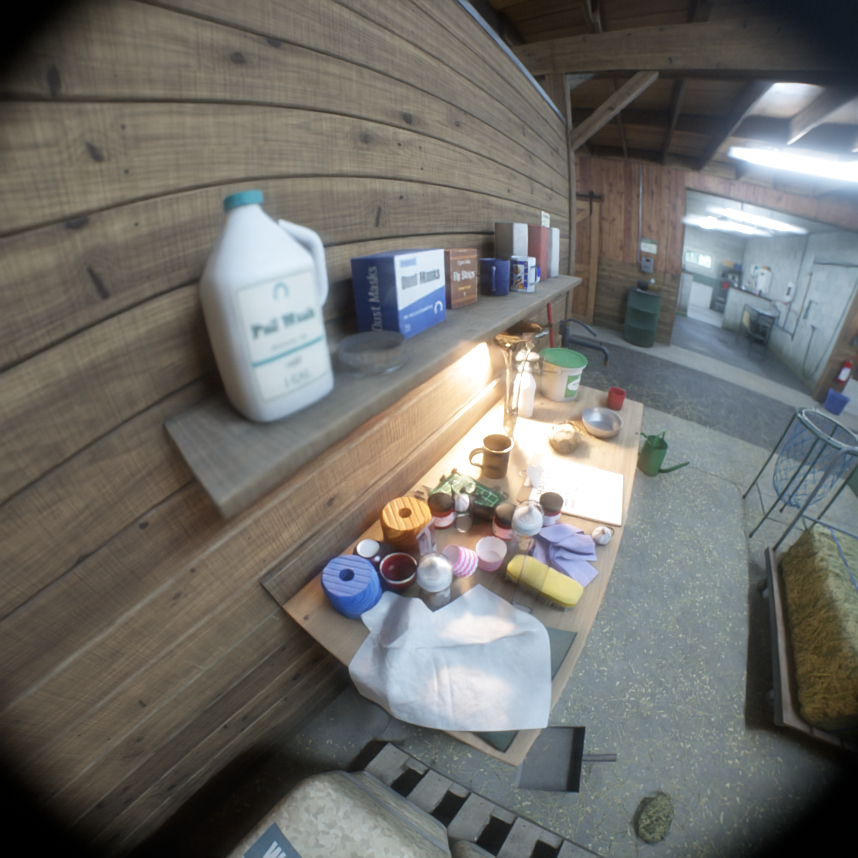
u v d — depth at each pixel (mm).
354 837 251
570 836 426
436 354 464
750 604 974
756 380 3318
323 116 367
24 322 156
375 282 478
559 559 678
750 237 5481
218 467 270
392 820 323
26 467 182
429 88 501
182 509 402
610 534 692
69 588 228
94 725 223
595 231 4211
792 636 609
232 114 257
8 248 121
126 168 190
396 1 307
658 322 4334
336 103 368
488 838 466
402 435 864
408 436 888
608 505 808
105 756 225
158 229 261
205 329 374
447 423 1035
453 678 468
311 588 661
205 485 248
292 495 603
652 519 1686
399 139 517
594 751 680
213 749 467
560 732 788
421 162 595
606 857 343
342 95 367
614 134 2721
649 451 1970
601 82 1546
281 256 269
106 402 271
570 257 1850
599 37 832
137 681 311
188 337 356
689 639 969
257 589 567
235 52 201
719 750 500
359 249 559
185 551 413
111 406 279
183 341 351
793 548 851
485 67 608
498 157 840
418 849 253
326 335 569
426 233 698
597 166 3592
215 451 292
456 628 552
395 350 412
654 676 882
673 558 1406
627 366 3652
